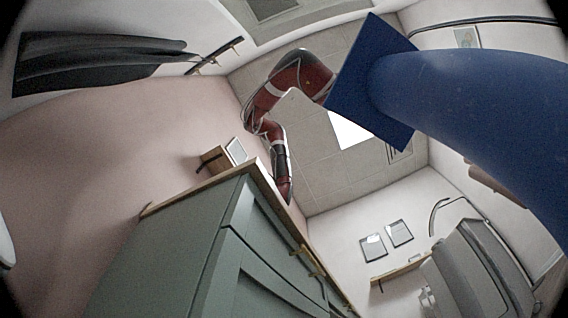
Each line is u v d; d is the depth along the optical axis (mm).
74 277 136
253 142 1927
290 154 2334
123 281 176
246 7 1472
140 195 485
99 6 113
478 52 71
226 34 770
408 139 358
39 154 126
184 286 140
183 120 889
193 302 121
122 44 226
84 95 301
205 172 933
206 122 1132
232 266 182
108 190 361
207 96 1267
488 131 74
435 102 136
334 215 2620
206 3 402
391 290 1269
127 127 501
